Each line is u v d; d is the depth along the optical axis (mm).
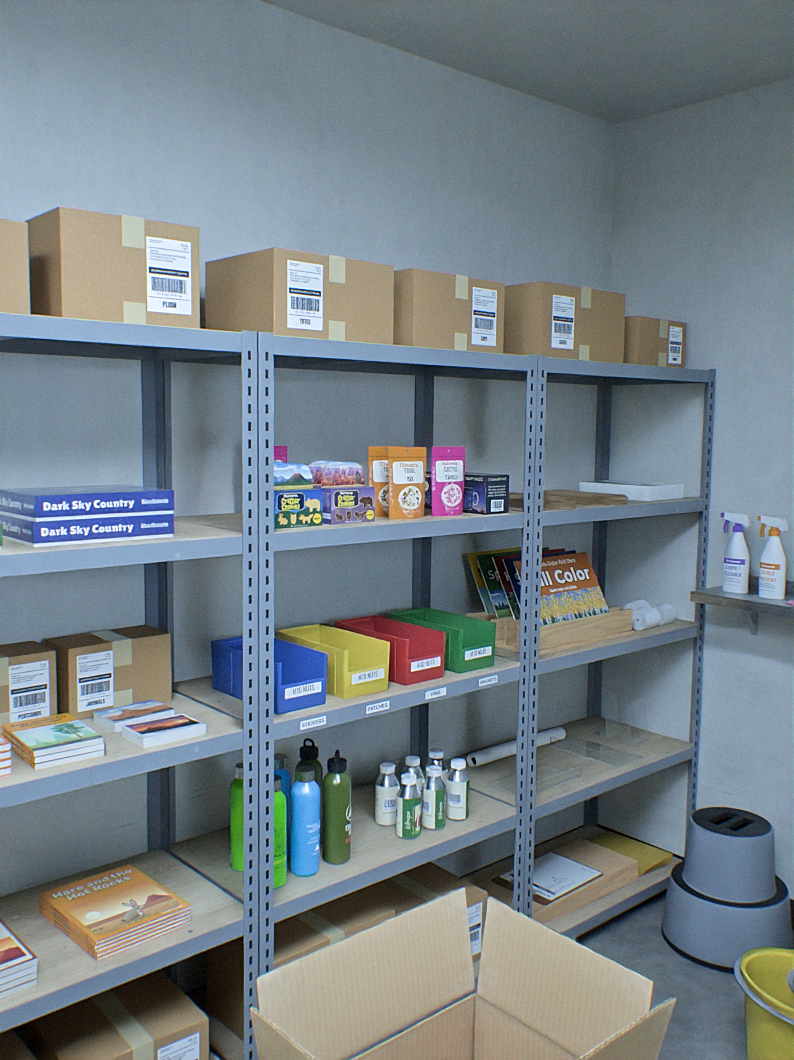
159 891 2251
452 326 2578
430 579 3111
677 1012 2795
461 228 3128
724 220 3298
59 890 2253
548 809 2933
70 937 2128
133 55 2362
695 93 3254
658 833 3640
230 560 2662
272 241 2664
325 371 2819
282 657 2514
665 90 3227
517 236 3303
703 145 3340
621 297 3050
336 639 2668
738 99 3237
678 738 3550
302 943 2453
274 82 2626
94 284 1951
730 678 3380
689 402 3435
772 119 3155
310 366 2772
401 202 2954
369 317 2392
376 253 2907
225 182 2554
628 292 3597
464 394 3201
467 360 2547
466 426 3219
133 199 2392
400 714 3133
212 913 2243
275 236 2669
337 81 2761
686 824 3522
